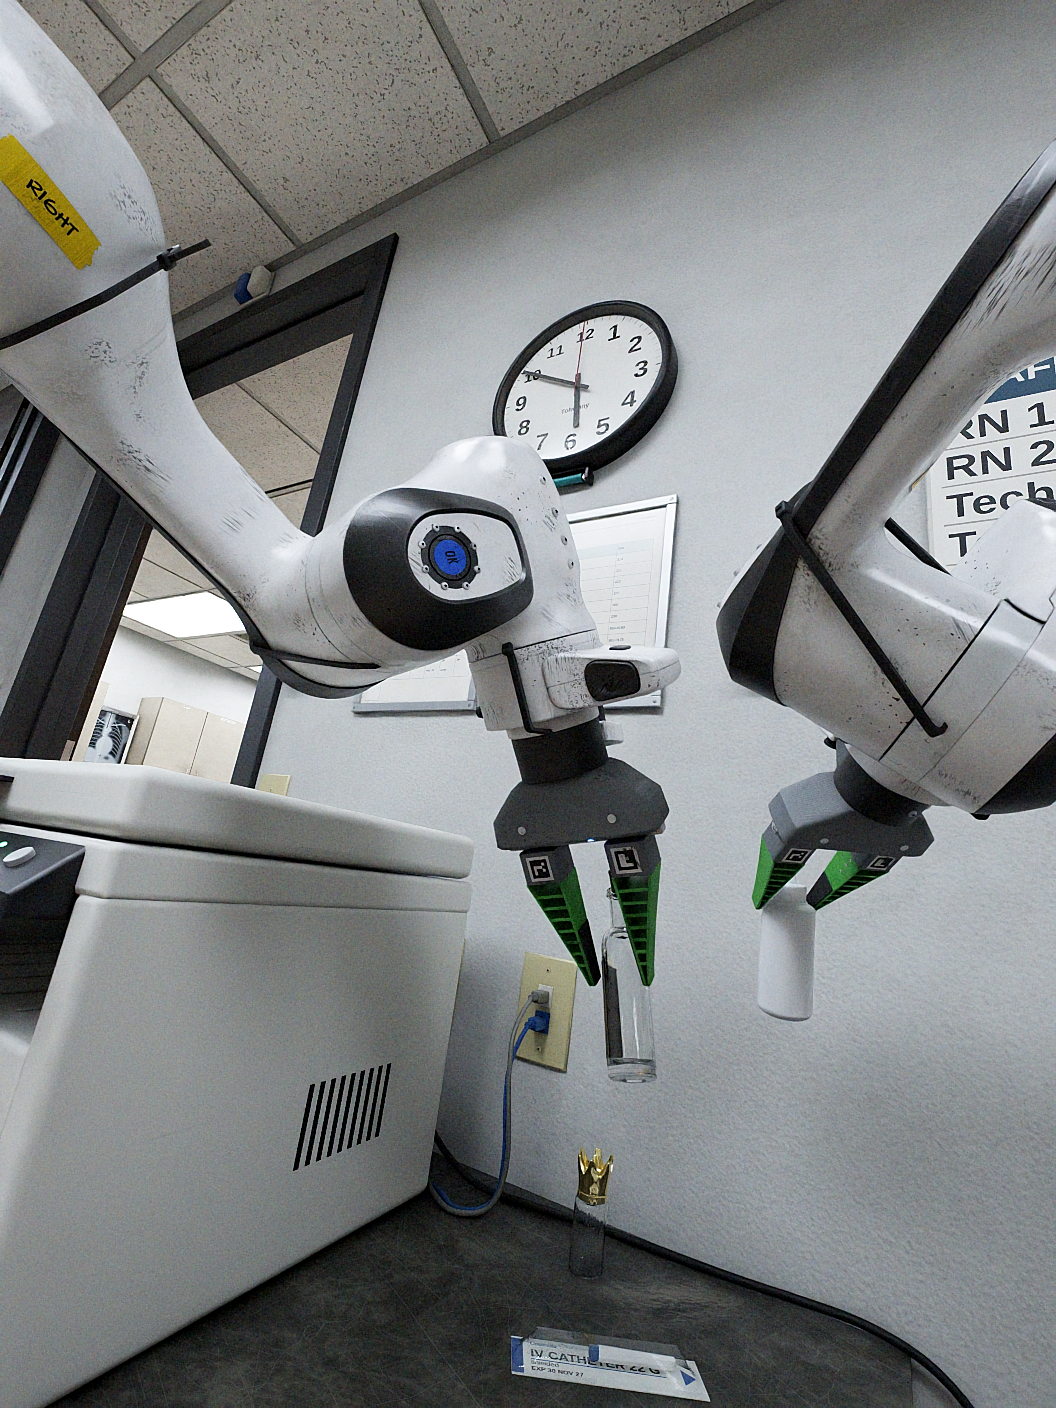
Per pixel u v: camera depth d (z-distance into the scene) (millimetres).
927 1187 536
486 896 822
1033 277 197
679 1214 613
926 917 595
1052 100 798
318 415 2287
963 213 807
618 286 1070
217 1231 438
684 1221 610
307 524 1260
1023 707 263
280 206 1565
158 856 408
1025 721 262
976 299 212
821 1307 532
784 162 980
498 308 1209
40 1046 360
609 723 465
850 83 967
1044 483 655
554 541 383
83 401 301
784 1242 569
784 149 989
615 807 389
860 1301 533
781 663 319
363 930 567
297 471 2640
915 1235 530
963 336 219
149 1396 368
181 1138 417
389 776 966
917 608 286
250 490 383
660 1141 640
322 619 334
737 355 906
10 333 261
